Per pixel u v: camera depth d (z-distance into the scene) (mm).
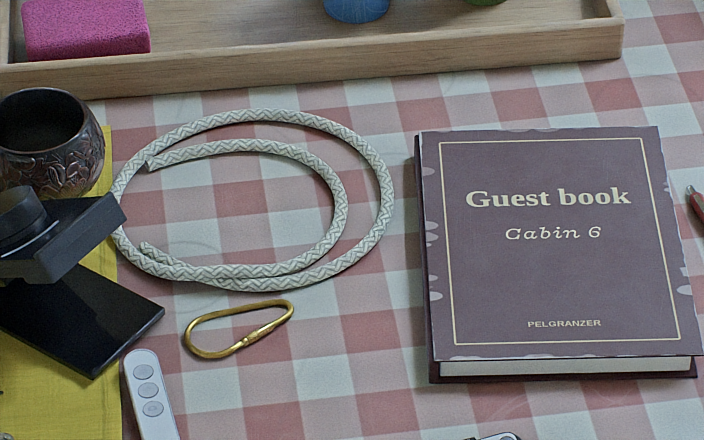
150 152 1380
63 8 1448
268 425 1201
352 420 1203
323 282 1292
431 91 1436
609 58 1458
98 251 1316
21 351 1249
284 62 1429
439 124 1408
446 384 1224
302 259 1296
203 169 1377
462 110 1419
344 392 1220
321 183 1364
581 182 1327
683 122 1405
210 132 1406
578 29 1436
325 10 1500
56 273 1186
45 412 1211
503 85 1439
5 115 1358
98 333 1248
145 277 1298
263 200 1352
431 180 1331
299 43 1423
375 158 1368
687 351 1211
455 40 1431
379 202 1348
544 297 1247
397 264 1303
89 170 1323
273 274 1286
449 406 1210
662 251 1276
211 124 1404
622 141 1357
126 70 1419
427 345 1229
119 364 1241
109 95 1433
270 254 1312
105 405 1214
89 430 1199
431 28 1481
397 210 1342
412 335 1255
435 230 1295
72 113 1364
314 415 1207
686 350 1211
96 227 1208
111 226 1216
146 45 1436
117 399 1218
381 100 1429
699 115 1410
